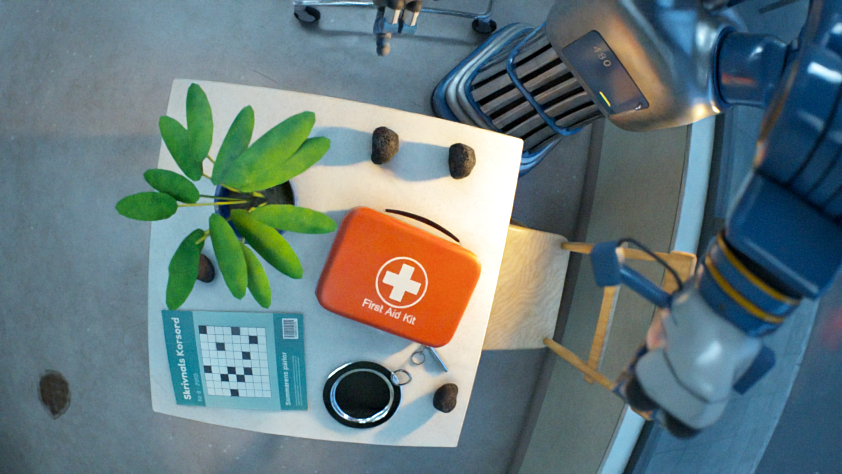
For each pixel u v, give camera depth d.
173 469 1.413
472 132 0.670
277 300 0.657
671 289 0.703
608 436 1.116
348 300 0.595
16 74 1.013
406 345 0.713
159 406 0.646
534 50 0.825
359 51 1.291
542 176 1.490
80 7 1.033
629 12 0.485
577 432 1.284
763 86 0.420
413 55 1.327
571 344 1.451
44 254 1.170
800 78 0.092
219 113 0.588
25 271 1.158
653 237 1.092
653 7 0.466
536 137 1.093
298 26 1.236
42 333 1.210
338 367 0.697
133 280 1.269
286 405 0.687
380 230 0.589
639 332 1.090
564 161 1.497
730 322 0.147
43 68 1.044
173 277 0.362
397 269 0.602
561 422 1.398
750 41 0.419
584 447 1.221
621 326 1.181
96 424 1.314
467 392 0.753
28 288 1.171
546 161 1.483
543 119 0.989
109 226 1.219
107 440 1.335
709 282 0.156
